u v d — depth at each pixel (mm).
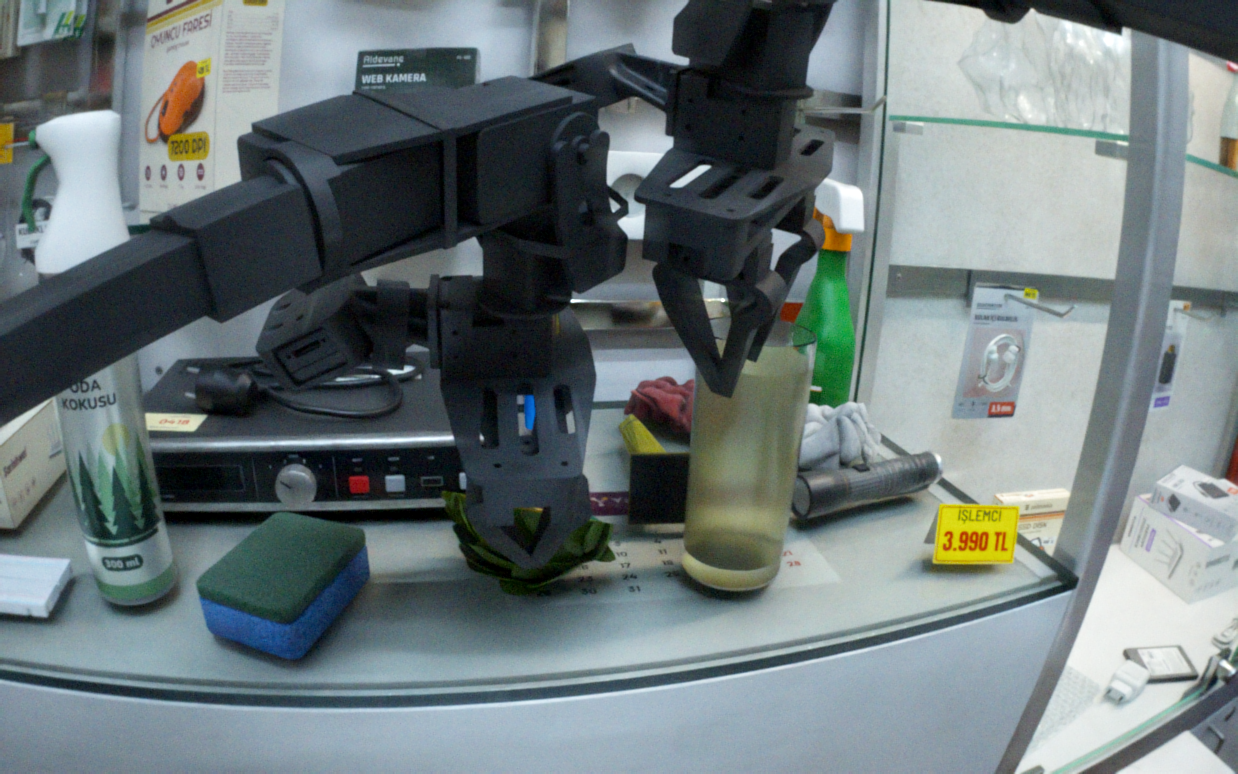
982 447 874
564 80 330
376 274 695
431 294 308
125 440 339
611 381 787
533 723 358
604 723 369
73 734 293
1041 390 877
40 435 452
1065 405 899
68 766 297
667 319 759
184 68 476
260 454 462
